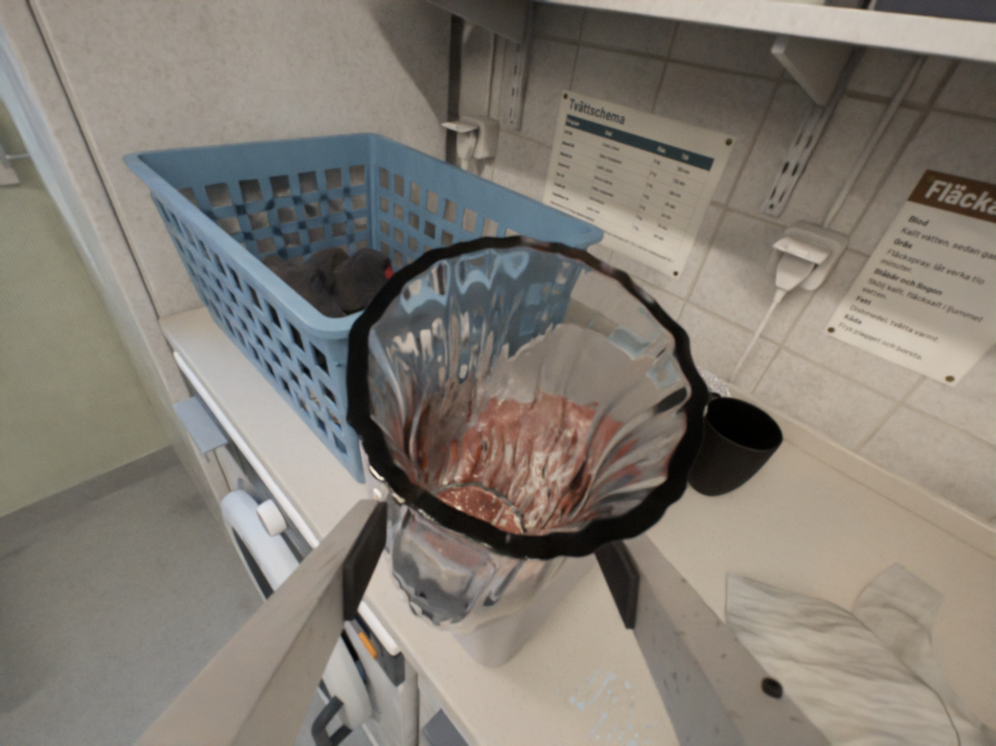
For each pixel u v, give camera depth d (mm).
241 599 1261
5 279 1027
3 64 603
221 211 670
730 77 589
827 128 542
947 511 550
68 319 1146
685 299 749
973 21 300
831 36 331
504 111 853
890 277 553
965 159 476
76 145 560
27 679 1075
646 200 726
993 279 493
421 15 771
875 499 589
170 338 689
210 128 645
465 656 398
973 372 536
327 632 85
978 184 474
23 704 1039
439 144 927
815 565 505
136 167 542
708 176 650
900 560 522
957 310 523
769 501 568
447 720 473
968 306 515
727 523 535
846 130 531
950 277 516
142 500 1455
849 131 530
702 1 375
